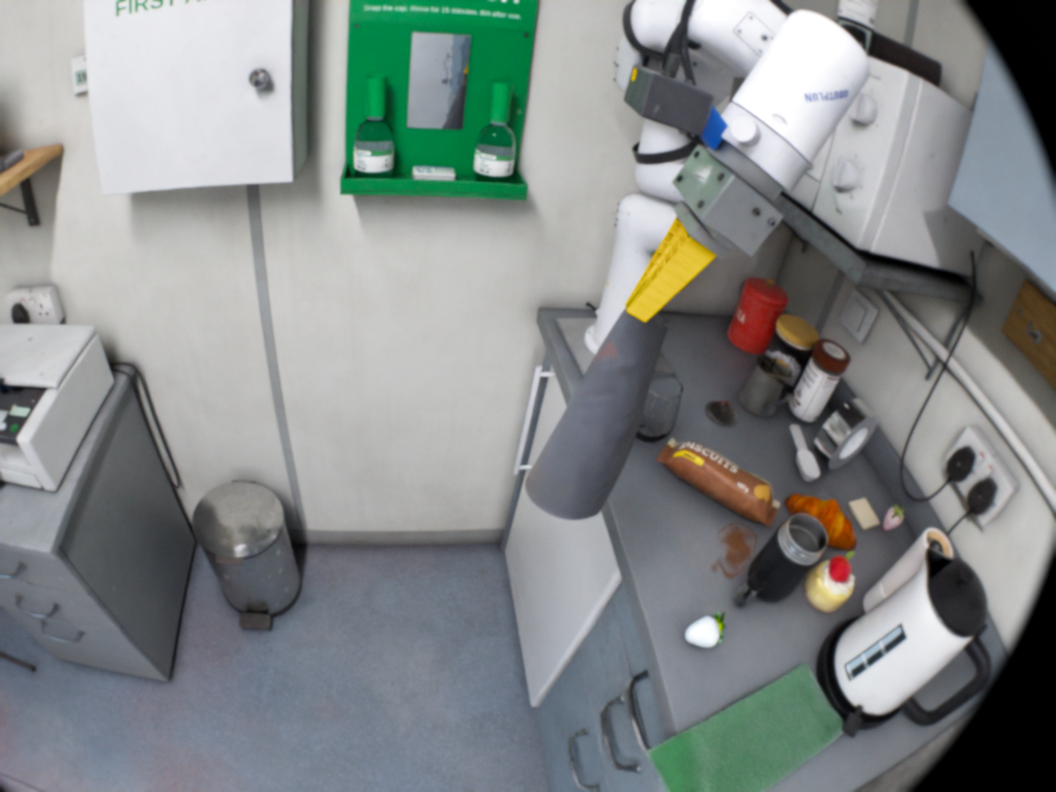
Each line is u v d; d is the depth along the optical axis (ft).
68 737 3.256
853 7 1.722
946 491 2.183
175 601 4.484
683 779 1.455
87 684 3.768
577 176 3.392
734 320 3.742
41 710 3.368
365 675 4.449
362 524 5.406
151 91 2.317
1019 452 1.616
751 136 1.004
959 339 2.030
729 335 3.811
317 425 4.520
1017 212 1.088
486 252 3.689
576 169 3.361
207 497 4.417
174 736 3.612
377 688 4.356
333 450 4.716
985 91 1.100
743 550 2.338
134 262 3.432
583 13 2.722
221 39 2.221
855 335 3.056
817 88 0.920
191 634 4.494
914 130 1.521
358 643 4.709
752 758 1.478
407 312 3.927
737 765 1.464
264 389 4.239
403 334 4.040
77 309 3.589
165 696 3.910
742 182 1.065
